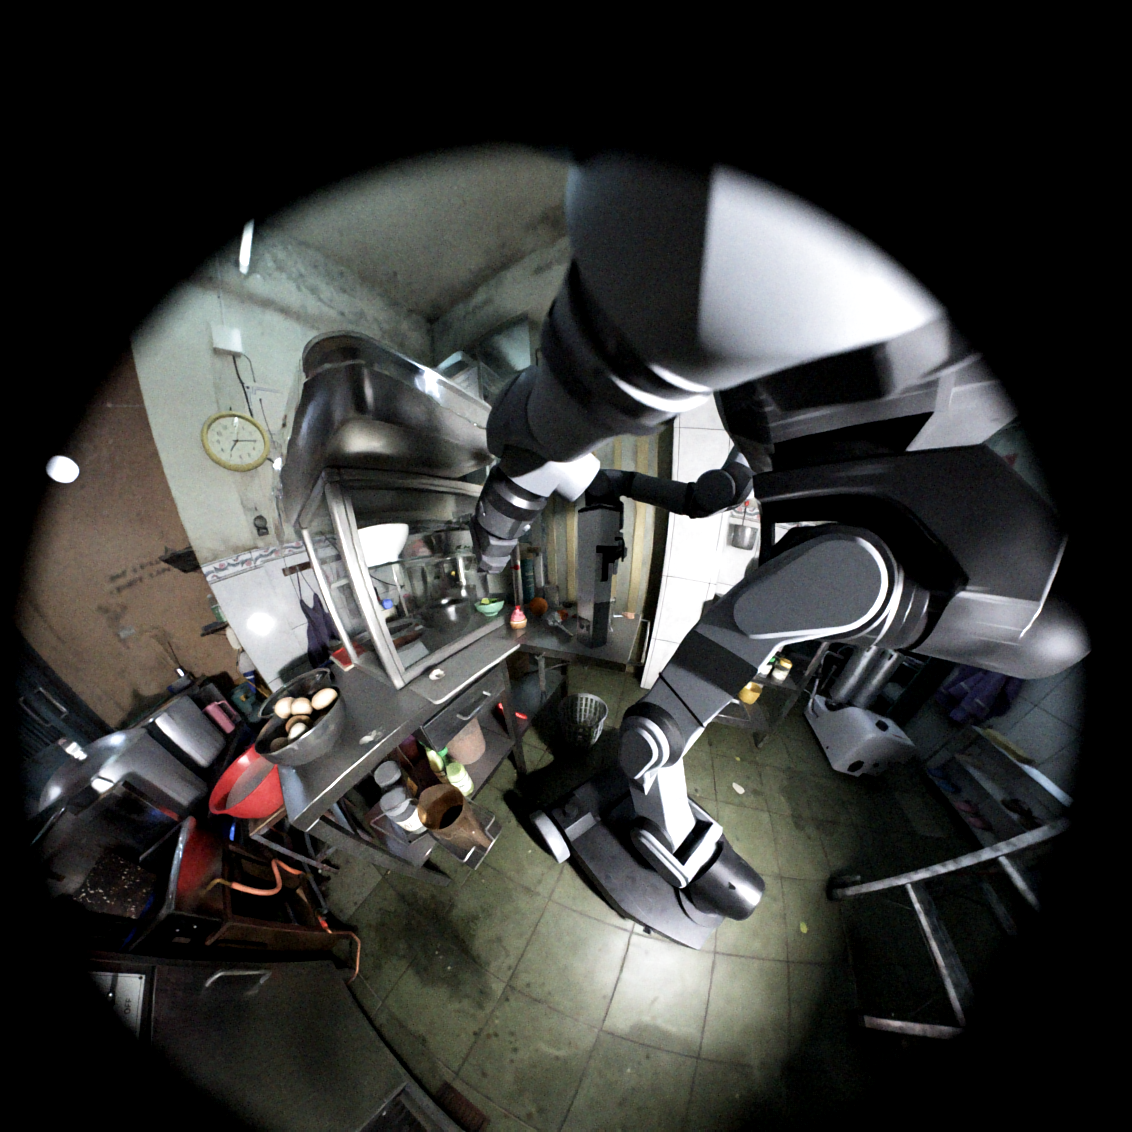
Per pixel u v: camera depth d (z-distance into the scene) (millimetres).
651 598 1287
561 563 1437
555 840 558
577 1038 183
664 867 383
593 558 440
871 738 469
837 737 683
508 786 910
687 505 303
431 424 188
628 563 1242
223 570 370
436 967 323
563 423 75
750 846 544
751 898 244
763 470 130
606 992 280
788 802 631
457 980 302
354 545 271
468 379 266
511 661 1109
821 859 386
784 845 495
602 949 385
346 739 313
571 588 1500
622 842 549
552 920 470
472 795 613
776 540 722
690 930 309
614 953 370
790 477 86
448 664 518
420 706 394
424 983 277
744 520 764
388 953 323
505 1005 257
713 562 867
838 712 715
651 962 329
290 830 567
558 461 128
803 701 1182
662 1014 203
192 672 505
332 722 267
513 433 105
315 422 105
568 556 1372
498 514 226
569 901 519
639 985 282
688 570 953
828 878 321
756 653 169
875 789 469
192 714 271
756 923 326
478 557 318
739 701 1056
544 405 69
